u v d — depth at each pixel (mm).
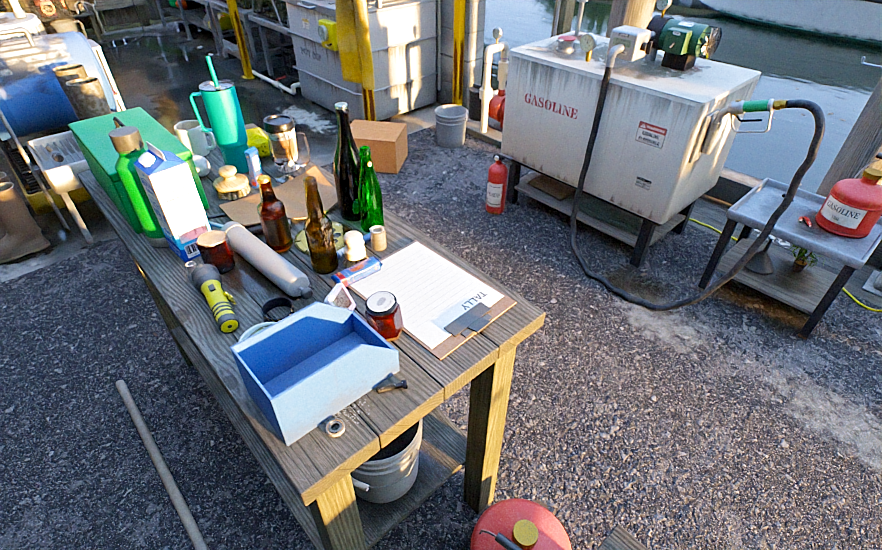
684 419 1786
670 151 2047
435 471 1402
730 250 2368
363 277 1090
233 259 1139
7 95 2535
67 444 1717
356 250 1101
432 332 964
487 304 1026
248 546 1455
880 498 1559
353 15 3058
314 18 3599
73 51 2686
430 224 2779
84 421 1788
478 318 988
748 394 1870
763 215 2104
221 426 1770
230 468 1645
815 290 2141
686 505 1544
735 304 2258
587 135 2312
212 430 1758
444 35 3856
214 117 1360
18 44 2589
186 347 1771
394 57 3649
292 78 4712
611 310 2230
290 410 741
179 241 1114
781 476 1616
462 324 975
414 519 1513
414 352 931
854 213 1910
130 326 2162
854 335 2105
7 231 2473
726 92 1974
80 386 1911
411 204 2947
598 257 2536
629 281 2382
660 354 2026
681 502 1551
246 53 4642
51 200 2598
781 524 1498
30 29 2866
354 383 820
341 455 767
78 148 2760
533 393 1877
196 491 1584
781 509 1533
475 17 3629
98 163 1189
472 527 1494
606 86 2108
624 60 2290
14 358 2022
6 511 1537
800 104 1718
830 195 1982
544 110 2434
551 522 1285
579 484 1598
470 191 3064
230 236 1146
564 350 2045
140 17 6305
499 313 1007
